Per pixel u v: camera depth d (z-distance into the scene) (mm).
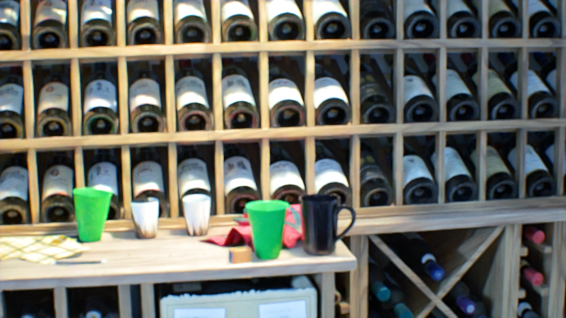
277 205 1958
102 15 2094
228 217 2192
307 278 2028
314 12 2187
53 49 2073
